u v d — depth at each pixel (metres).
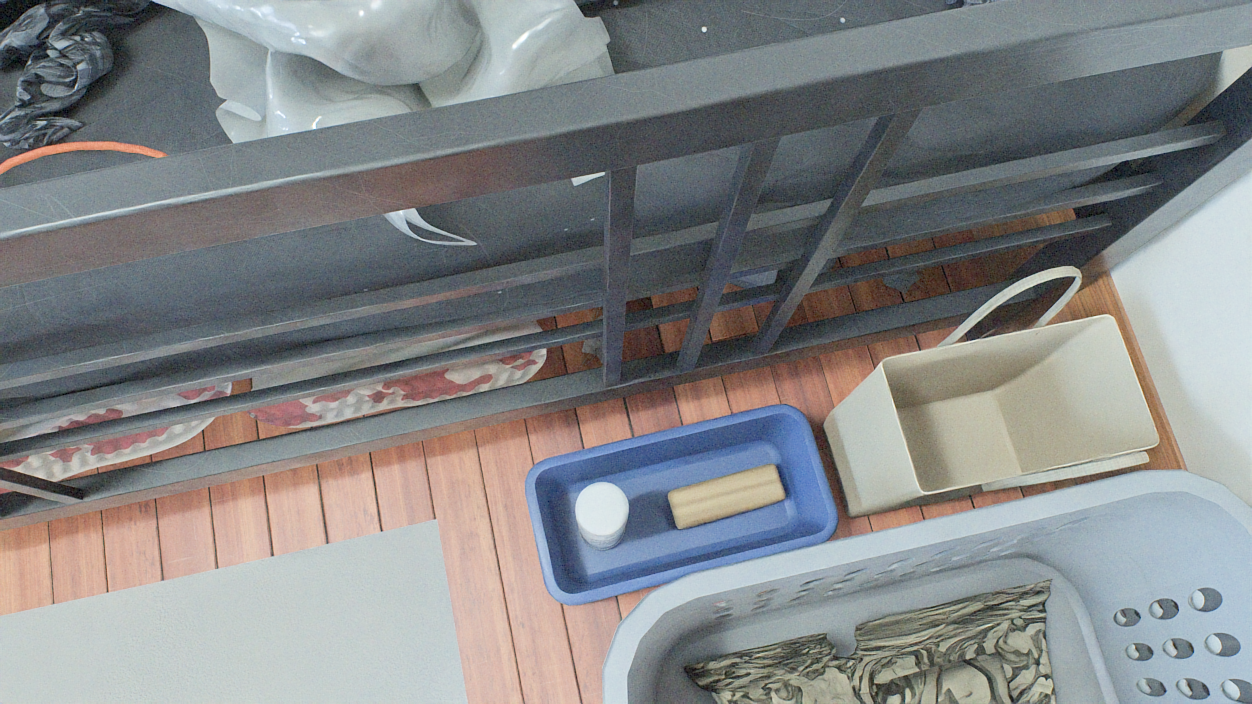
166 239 0.413
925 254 0.752
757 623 0.918
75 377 0.621
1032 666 0.892
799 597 0.894
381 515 0.993
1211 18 0.433
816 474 0.924
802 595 0.839
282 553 0.980
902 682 0.891
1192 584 0.778
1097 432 0.862
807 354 0.911
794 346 0.882
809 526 0.952
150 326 0.602
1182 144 0.621
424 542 0.985
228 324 0.568
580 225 0.595
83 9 0.555
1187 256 0.778
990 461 1.019
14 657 0.945
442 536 0.988
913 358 0.806
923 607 0.926
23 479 0.741
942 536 0.702
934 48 0.415
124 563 0.974
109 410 0.921
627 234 0.525
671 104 0.404
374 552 0.981
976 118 0.599
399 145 0.396
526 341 0.725
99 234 0.396
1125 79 0.601
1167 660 0.822
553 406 0.881
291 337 0.646
